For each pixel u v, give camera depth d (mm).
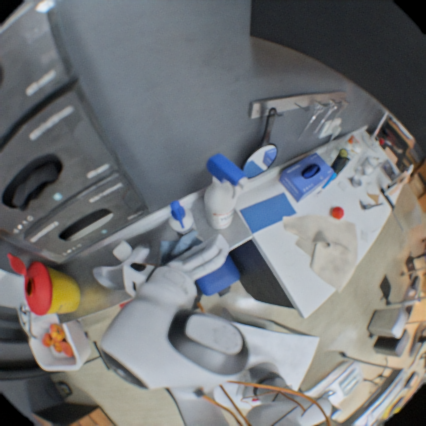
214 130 345
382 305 1026
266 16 127
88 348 500
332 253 525
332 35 83
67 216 216
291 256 535
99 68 140
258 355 516
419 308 773
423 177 1444
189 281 258
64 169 159
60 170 188
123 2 74
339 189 650
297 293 477
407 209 1522
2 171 92
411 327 691
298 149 619
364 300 1109
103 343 120
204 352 137
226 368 130
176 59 183
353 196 632
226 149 417
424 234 1280
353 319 1044
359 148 662
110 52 129
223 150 415
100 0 55
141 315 161
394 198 621
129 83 182
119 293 403
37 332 438
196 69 211
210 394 161
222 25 154
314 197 634
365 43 57
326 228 570
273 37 150
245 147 448
